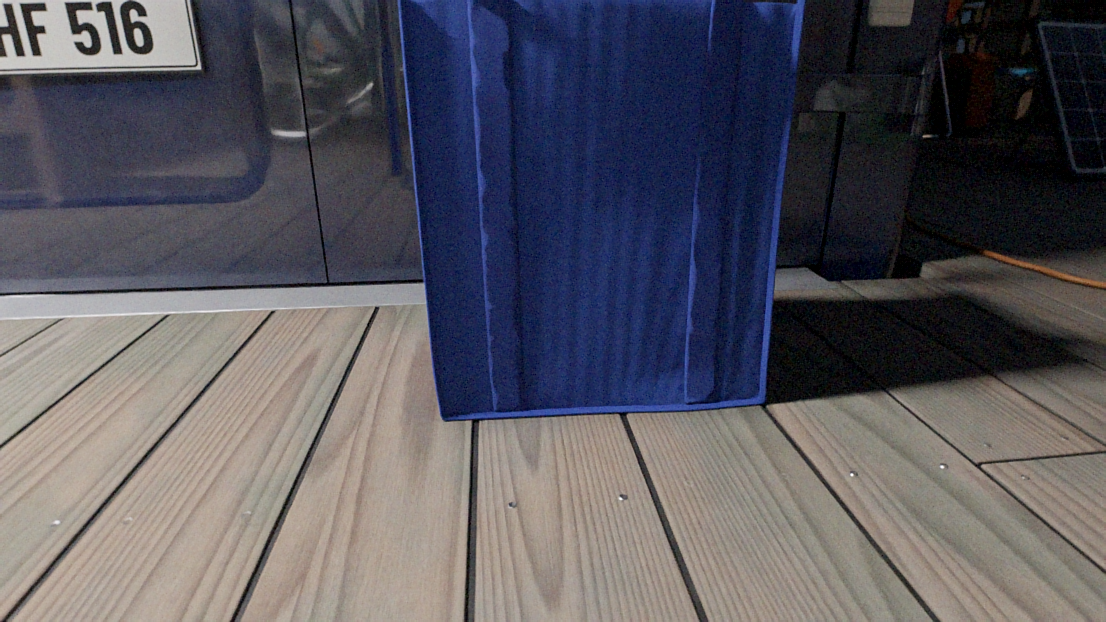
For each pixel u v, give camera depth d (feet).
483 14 1.556
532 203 1.769
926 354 2.461
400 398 2.125
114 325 2.725
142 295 3.080
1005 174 6.986
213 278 3.117
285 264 3.130
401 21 1.546
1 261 2.978
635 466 1.765
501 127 1.670
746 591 1.332
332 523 1.532
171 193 2.950
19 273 3.008
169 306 2.935
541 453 1.825
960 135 11.152
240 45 2.750
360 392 2.163
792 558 1.423
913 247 3.987
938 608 1.283
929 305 2.980
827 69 3.113
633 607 1.296
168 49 2.714
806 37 3.040
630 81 1.642
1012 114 14.724
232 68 2.787
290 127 2.894
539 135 1.689
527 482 1.696
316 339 2.591
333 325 2.734
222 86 2.811
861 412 2.041
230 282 3.134
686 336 1.979
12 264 2.989
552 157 1.720
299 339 2.590
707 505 1.602
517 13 1.559
